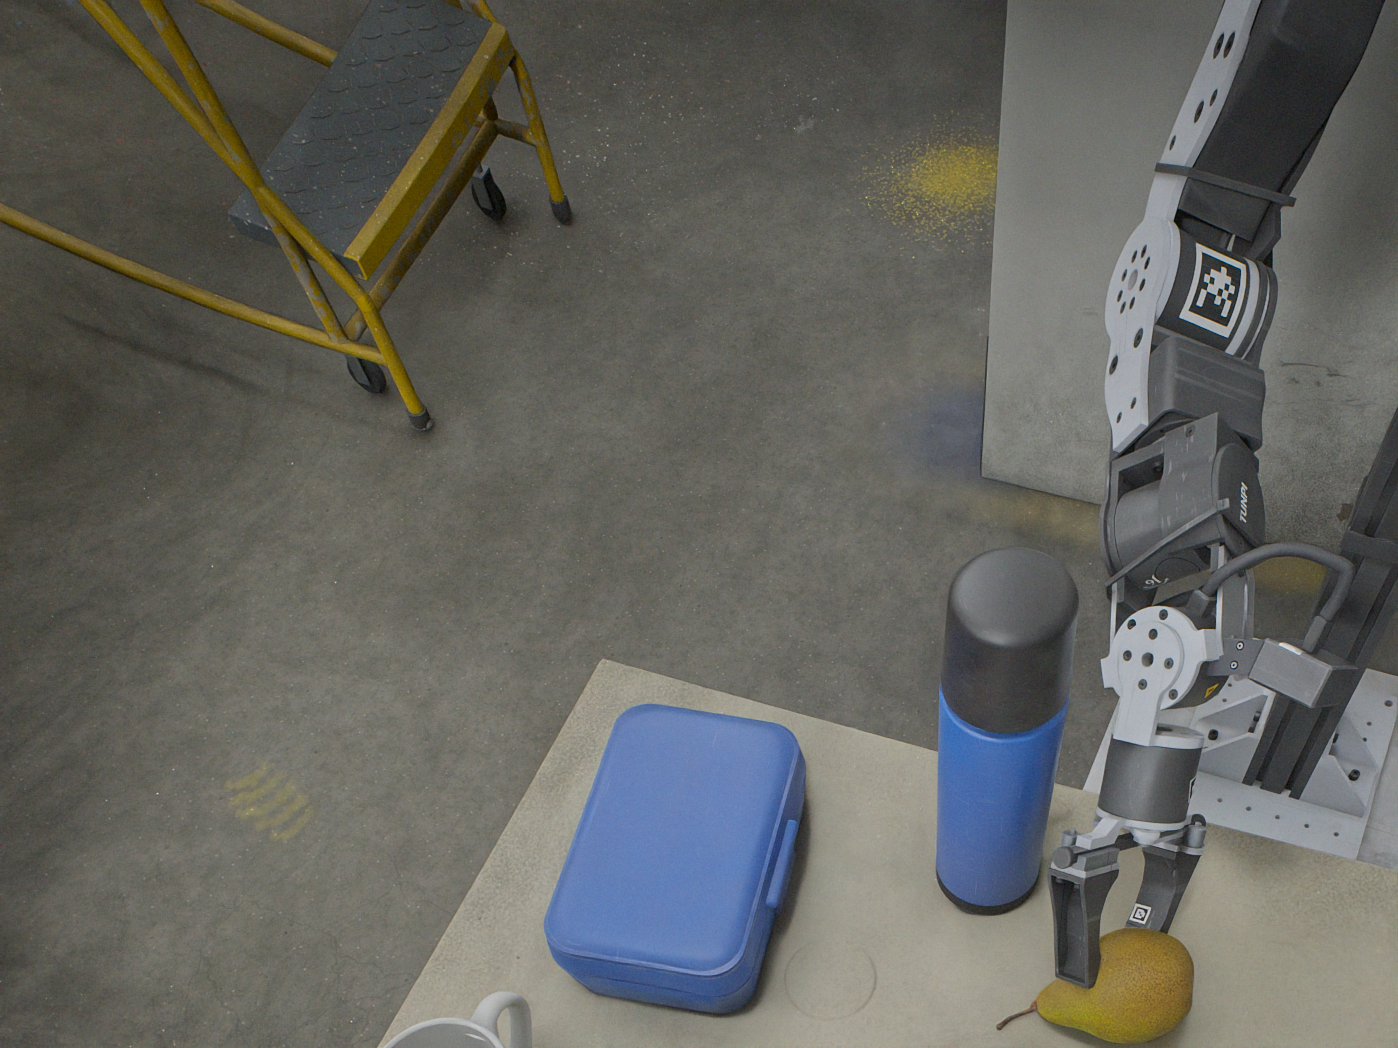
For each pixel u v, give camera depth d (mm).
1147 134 1512
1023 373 1834
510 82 2454
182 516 1984
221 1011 1608
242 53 2435
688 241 2284
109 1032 1595
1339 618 958
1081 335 1752
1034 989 790
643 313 2202
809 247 2278
